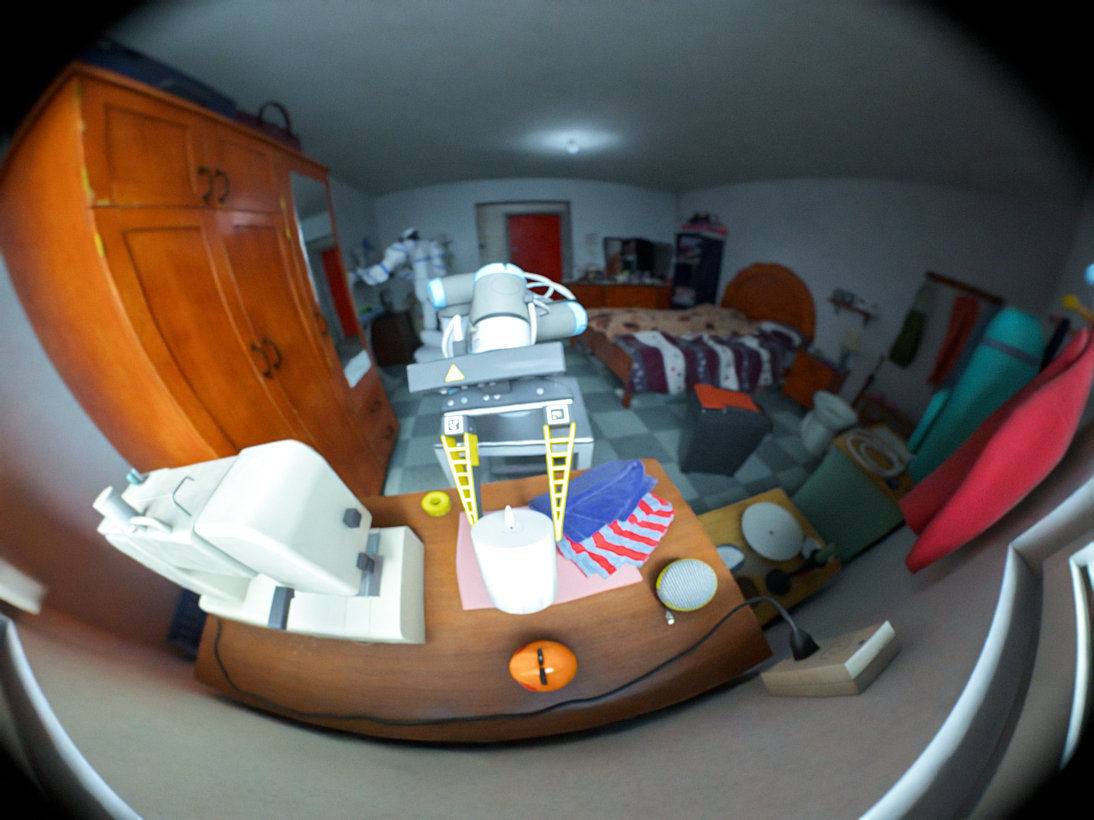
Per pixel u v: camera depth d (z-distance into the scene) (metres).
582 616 0.299
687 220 2.299
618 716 0.181
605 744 0.143
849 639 0.099
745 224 1.889
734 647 0.227
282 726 0.113
